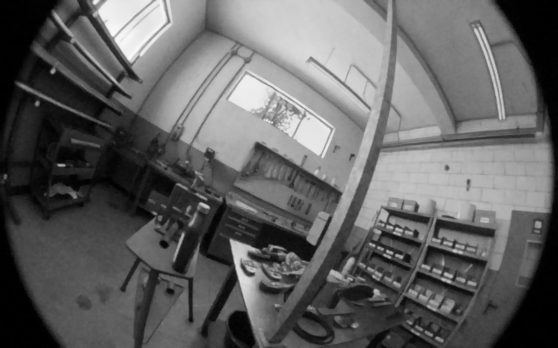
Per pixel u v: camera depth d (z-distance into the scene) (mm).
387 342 1047
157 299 584
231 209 2206
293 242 3265
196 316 988
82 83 688
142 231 505
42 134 434
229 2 1790
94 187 1598
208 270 1838
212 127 2734
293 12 1734
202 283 1509
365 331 437
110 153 1762
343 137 3613
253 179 2951
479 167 1206
